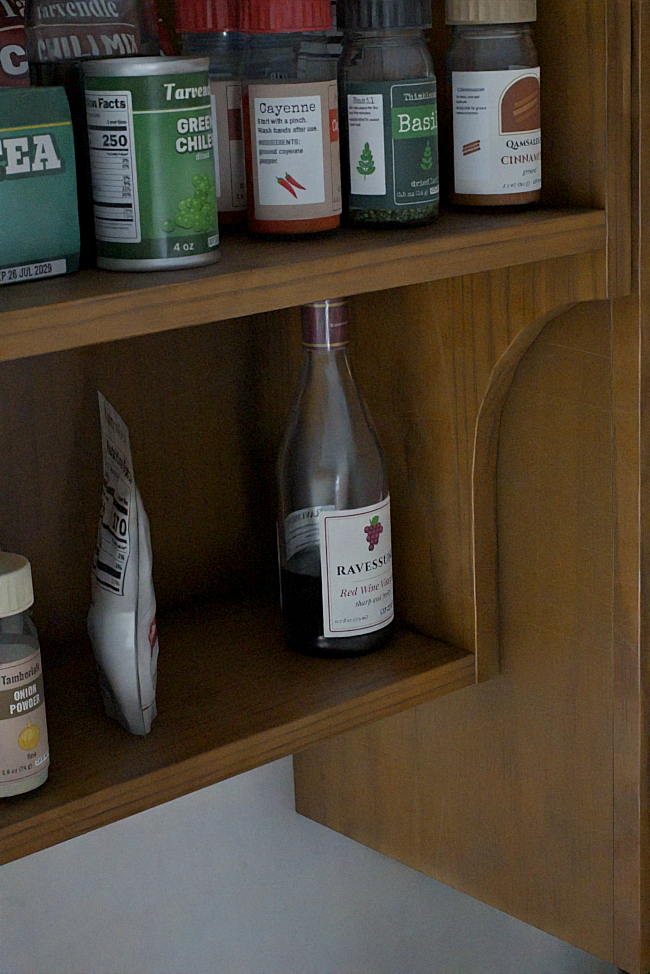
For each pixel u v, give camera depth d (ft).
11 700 2.909
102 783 3.015
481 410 3.379
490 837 3.690
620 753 3.370
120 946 3.919
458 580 3.513
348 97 2.882
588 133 3.052
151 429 3.713
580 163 3.078
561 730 3.475
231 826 4.068
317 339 3.411
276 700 3.328
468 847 3.747
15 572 2.882
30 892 3.742
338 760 4.021
